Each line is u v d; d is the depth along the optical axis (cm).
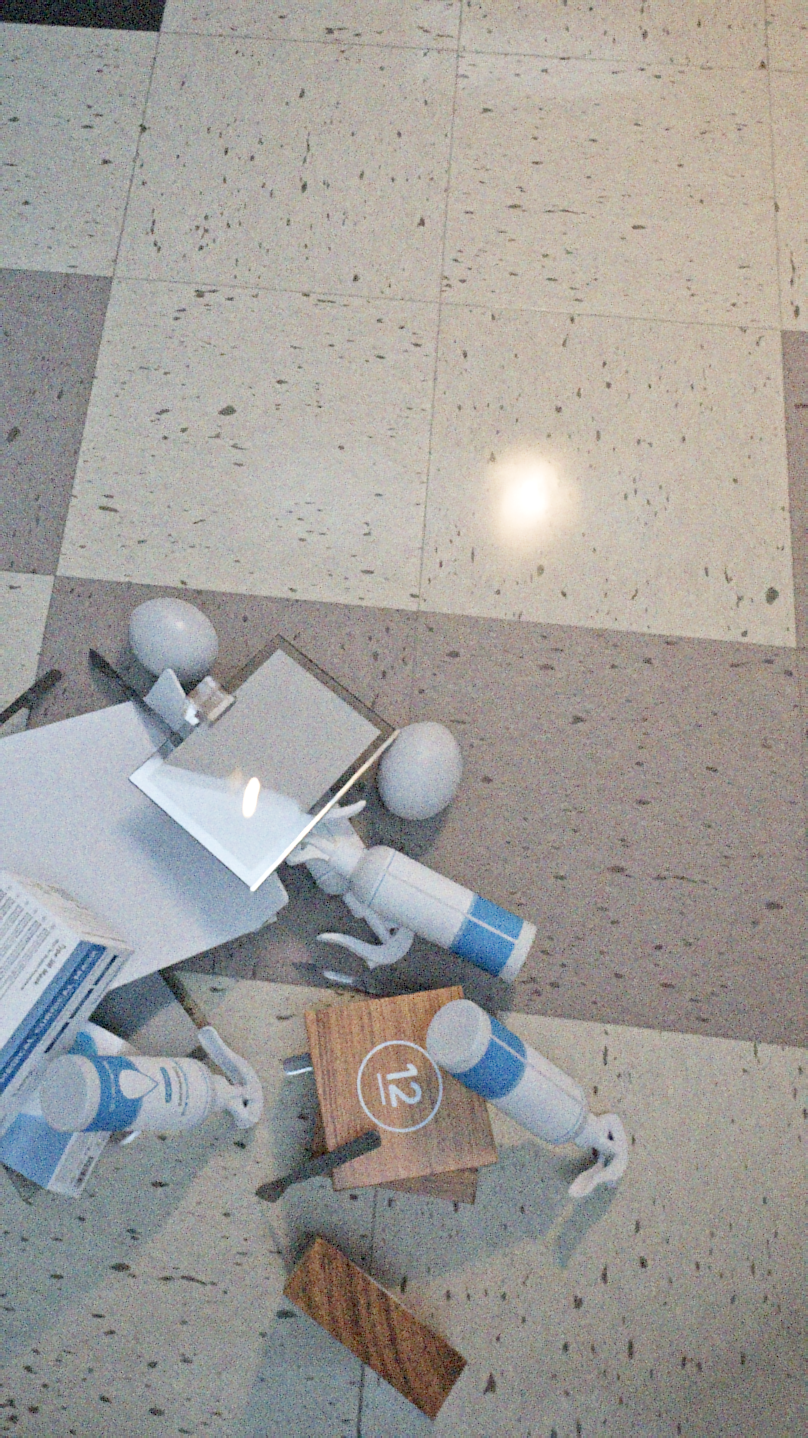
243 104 139.9
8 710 108.3
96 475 122.7
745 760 109.5
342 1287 85.4
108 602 117.5
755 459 120.7
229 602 117.0
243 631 115.9
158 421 124.7
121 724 109.6
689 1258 95.1
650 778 109.2
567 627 114.9
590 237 131.3
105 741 108.2
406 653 114.5
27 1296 95.7
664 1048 100.8
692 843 107.0
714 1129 98.4
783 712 111.1
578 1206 96.7
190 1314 94.9
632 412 123.2
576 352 126.0
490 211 133.1
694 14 142.5
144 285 131.0
